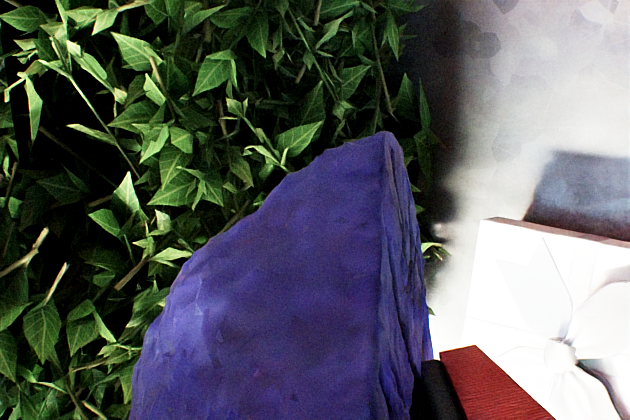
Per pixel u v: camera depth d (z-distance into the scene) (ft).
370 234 0.207
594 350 1.148
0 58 1.172
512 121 1.348
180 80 1.027
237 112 1.033
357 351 0.187
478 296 1.255
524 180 1.344
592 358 1.176
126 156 1.105
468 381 0.235
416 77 1.424
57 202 1.093
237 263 0.216
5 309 1.026
